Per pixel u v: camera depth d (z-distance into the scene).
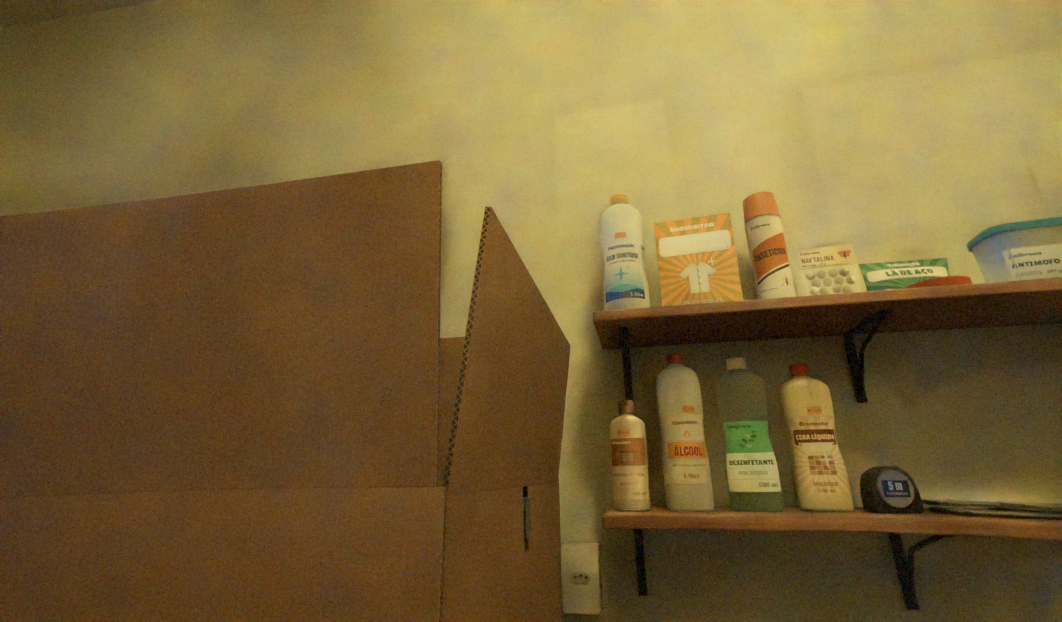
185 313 0.494
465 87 1.359
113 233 0.533
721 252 0.930
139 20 1.744
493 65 1.363
